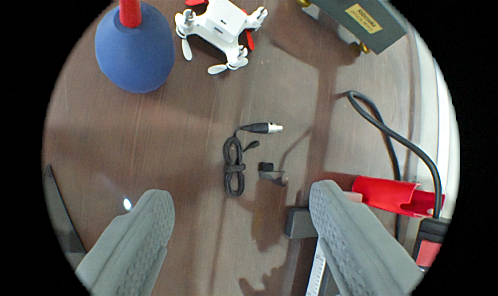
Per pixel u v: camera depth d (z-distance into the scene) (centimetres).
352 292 6.2
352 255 6.4
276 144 18.1
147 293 6.7
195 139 14.5
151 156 13.1
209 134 15.0
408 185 18.6
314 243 21.5
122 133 12.1
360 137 24.6
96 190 11.5
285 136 18.6
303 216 18.7
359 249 5.7
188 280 14.8
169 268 14.0
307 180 20.3
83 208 11.1
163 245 9.2
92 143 11.3
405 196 18.2
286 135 18.6
